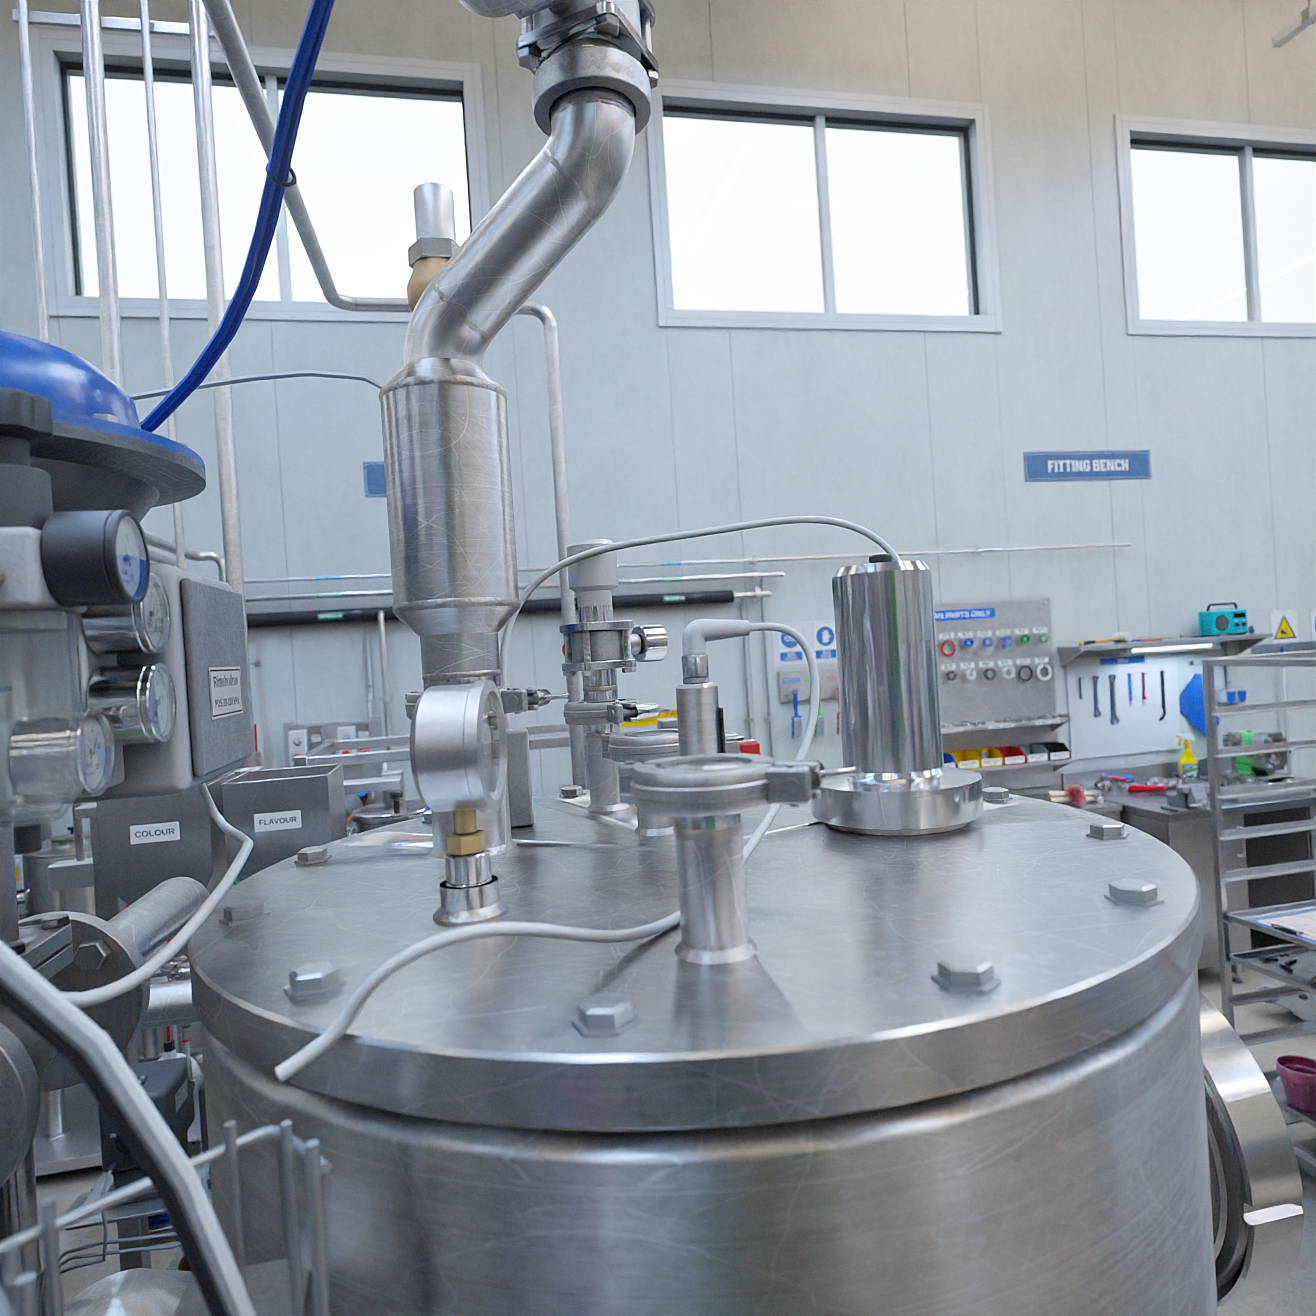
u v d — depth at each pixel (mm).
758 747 1638
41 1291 1351
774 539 4577
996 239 4850
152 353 3954
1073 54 4975
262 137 1187
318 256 1542
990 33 4864
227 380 781
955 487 4800
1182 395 5115
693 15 4502
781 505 4586
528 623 4304
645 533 4431
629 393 4418
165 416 627
